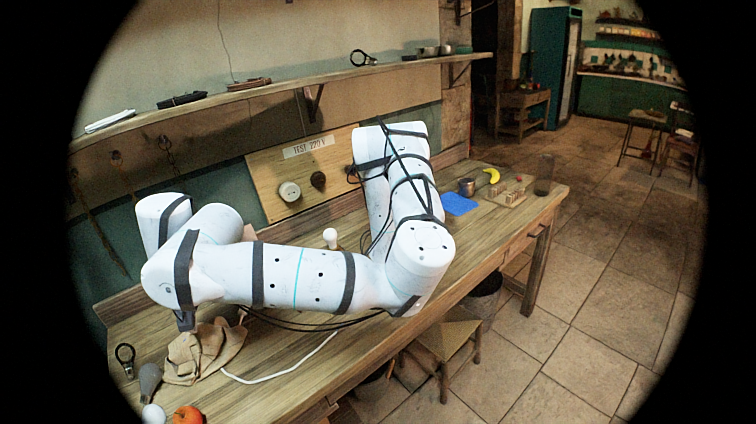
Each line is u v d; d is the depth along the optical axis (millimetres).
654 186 2757
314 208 1095
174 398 555
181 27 657
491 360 1428
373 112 1143
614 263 1896
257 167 901
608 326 1480
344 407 1102
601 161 3424
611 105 4794
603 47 4905
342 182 1132
